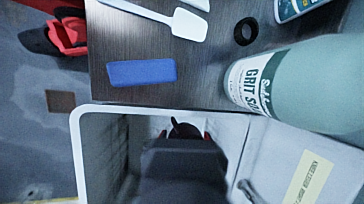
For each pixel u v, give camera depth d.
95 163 0.338
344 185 0.209
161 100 0.286
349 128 0.121
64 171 1.146
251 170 0.421
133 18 0.232
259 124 0.372
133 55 0.249
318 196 0.242
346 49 0.105
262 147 0.387
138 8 0.223
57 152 1.087
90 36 0.225
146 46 0.249
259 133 0.382
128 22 0.232
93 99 0.255
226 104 0.327
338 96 0.108
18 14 0.801
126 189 0.597
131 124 0.604
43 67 0.904
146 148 0.143
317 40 0.130
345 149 0.212
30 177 1.094
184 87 0.290
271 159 0.352
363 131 0.205
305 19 0.295
